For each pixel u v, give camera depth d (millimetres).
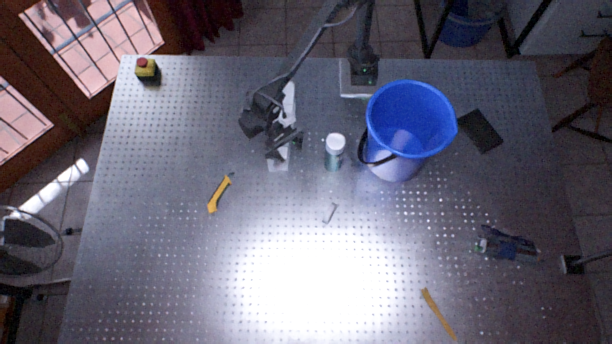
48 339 1992
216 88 1622
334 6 1120
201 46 2496
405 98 1394
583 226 2240
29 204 2250
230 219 1419
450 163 1510
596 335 1290
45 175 2316
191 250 1376
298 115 1579
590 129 2471
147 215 1421
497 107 1604
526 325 1299
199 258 1367
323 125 1564
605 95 2081
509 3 2692
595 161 2391
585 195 2309
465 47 2694
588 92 2092
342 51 2670
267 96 1194
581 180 2344
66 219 2220
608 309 2076
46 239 1902
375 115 1414
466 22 2461
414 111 1441
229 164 1498
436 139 1399
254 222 1416
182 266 1356
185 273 1347
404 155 1225
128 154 1508
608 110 2524
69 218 2223
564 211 1445
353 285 1339
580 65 2424
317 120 1572
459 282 1347
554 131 2342
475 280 1350
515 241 1402
